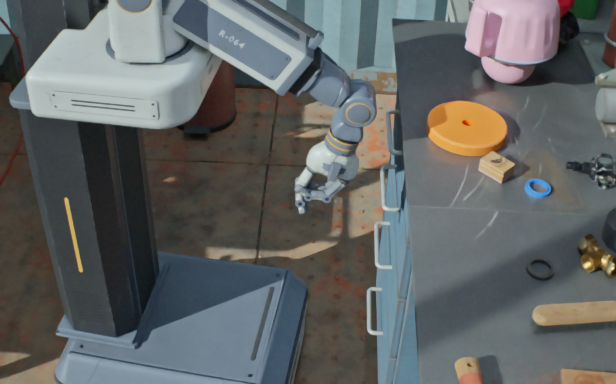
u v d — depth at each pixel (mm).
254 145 3006
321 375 2214
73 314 1904
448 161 1458
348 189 2825
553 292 1214
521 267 1255
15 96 1539
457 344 1135
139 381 1896
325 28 3158
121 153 1695
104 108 1295
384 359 1919
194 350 1934
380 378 1996
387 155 2979
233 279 2118
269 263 2542
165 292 2076
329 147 1460
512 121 1563
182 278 2115
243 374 1883
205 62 1346
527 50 1534
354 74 3245
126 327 1931
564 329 1146
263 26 1299
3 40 2994
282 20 1356
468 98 1620
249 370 1893
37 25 1437
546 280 1234
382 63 3252
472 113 1538
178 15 1276
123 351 1923
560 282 1231
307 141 3032
